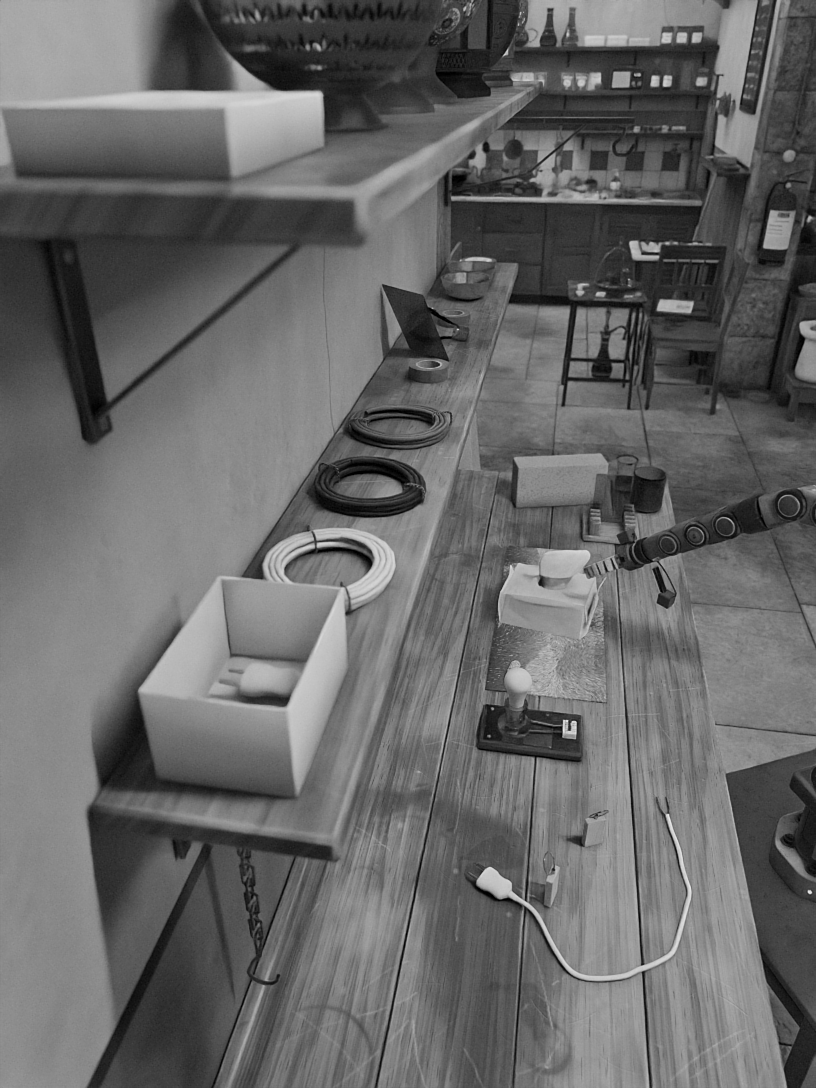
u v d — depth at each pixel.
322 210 0.330
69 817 0.531
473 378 1.270
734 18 5.795
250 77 0.719
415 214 1.543
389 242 1.338
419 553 0.823
